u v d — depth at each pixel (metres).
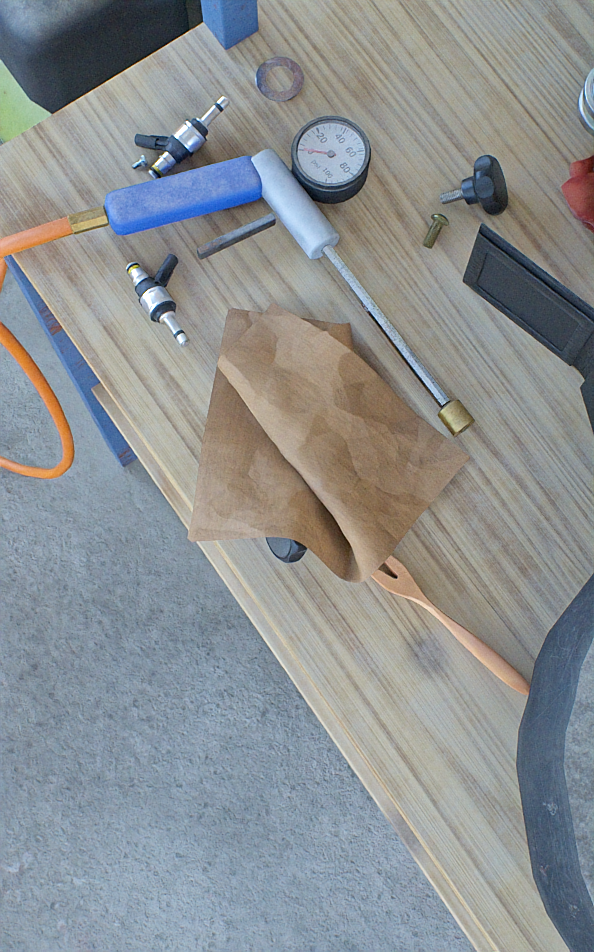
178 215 0.906
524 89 0.949
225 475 0.856
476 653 0.839
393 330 0.886
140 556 1.629
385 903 1.528
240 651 1.600
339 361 0.879
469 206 0.927
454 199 0.919
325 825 1.549
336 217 0.925
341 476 0.847
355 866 1.538
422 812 0.824
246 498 0.842
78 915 1.525
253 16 0.939
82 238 0.921
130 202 0.900
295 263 0.916
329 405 0.869
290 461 0.859
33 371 1.153
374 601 0.857
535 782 0.769
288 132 0.941
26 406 1.678
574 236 0.921
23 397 1.681
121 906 1.528
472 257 0.868
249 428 0.880
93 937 1.519
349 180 0.898
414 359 0.880
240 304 0.909
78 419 1.674
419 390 0.893
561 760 0.756
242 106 0.946
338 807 1.554
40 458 1.661
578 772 0.752
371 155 0.937
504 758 0.832
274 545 0.850
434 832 0.821
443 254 0.918
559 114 0.944
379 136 0.941
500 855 0.818
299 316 0.906
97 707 1.583
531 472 0.878
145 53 1.342
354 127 0.909
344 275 0.896
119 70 1.339
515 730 0.836
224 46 0.952
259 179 0.907
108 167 0.935
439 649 0.849
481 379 0.895
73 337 0.903
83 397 1.387
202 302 0.909
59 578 1.622
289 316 0.897
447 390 0.893
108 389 0.895
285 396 0.869
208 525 0.837
